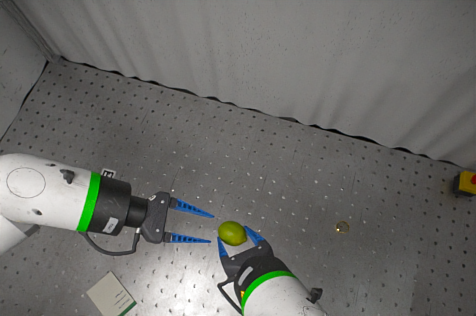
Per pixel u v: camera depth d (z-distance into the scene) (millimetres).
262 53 857
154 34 925
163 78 1122
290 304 340
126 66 1130
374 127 1016
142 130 1111
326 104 980
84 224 437
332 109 984
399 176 1038
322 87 901
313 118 1063
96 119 1129
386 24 666
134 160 1076
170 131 1108
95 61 1156
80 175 430
